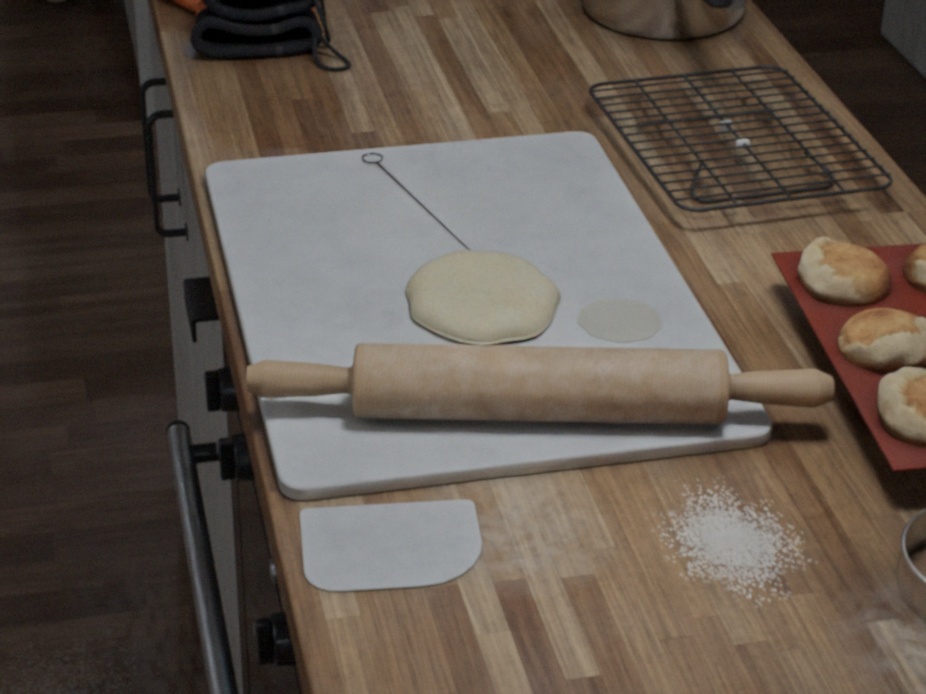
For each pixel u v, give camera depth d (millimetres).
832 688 1201
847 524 1341
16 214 3593
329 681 1199
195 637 2617
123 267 3437
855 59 4240
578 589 1277
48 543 2781
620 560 1303
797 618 1256
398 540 1314
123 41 4255
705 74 1903
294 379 1397
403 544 1311
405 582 1277
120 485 2899
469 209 1687
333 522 1330
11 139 3849
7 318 3288
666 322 1536
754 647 1232
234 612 2055
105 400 3087
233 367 1525
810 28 4378
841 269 1517
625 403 1387
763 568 1299
